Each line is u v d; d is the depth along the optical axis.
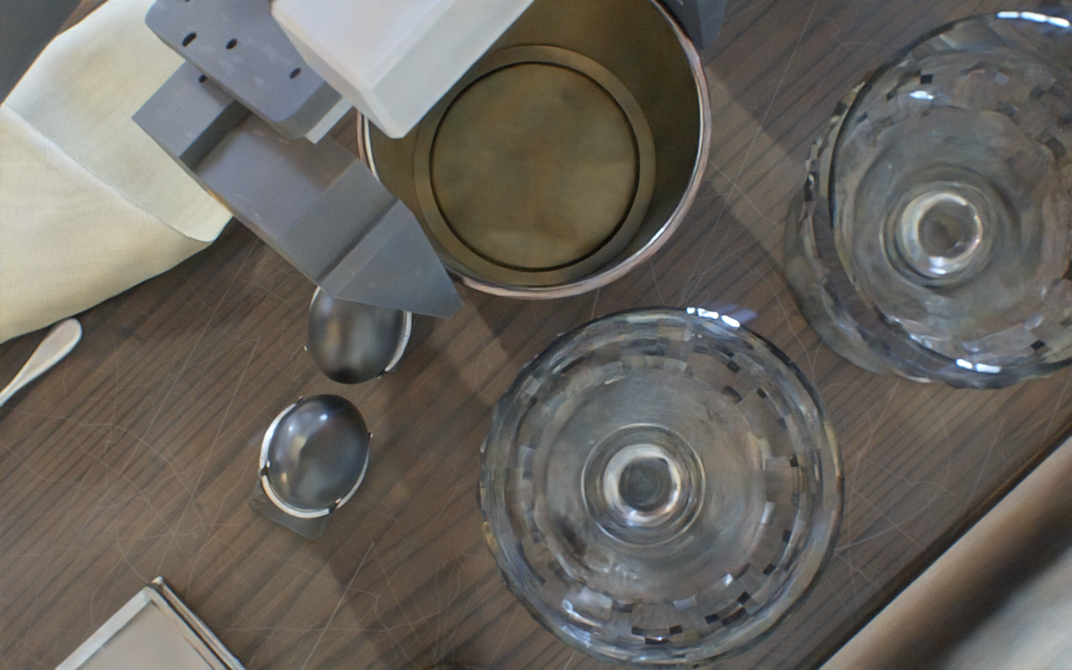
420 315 0.822
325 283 0.630
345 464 0.775
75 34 0.816
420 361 0.822
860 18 0.824
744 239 0.822
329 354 0.778
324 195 0.624
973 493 0.820
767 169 0.823
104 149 0.818
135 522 0.820
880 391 0.821
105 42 0.815
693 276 0.822
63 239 0.805
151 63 0.816
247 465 0.821
